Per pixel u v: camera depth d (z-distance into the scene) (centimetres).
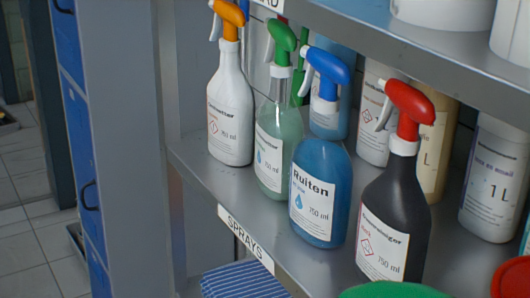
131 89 162.3
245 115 102.4
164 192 120.2
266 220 92.9
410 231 71.4
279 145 92.2
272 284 125.4
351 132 119.7
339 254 86.0
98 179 169.0
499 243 89.0
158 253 190.5
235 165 106.6
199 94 173.8
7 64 432.6
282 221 92.7
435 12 54.6
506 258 86.0
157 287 196.1
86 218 196.3
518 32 46.8
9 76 436.8
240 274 127.9
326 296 78.3
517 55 47.3
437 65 50.1
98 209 177.5
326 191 81.9
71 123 183.5
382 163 107.2
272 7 70.0
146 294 195.0
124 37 155.2
